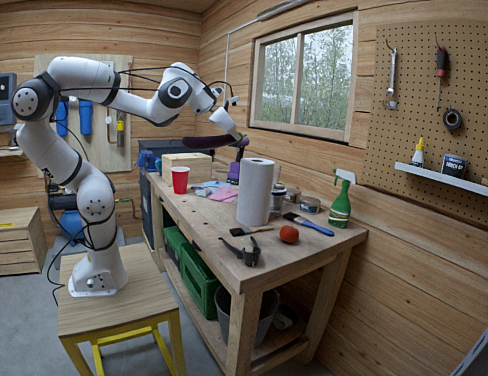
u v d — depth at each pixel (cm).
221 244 73.0
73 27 153.8
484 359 11.0
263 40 138.4
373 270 86.9
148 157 152.3
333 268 92.5
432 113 61.1
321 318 98.5
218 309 93.5
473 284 51.3
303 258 68.0
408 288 73.0
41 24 137.9
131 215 228.5
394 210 78.7
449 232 60.5
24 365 76.9
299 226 88.7
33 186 171.0
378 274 84.8
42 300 128.4
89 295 65.7
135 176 221.0
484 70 43.1
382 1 68.7
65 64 48.3
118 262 73.3
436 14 52.8
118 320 59.6
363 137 88.0
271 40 132.7
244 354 74.3
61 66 47.8
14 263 146.5
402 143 71.8
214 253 68.3
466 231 55.2
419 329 66.8
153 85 206.6
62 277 71.8
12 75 129.5
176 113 70.1
